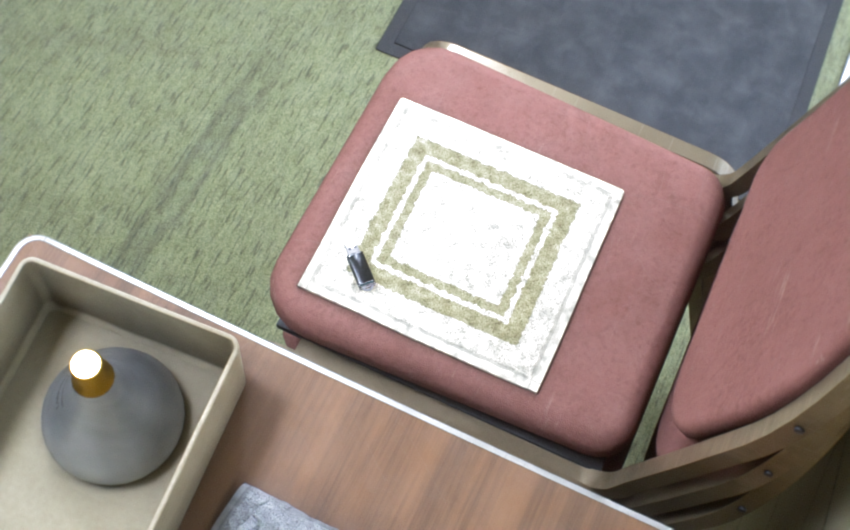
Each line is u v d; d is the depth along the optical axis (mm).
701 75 2128
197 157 1986
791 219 1027
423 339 1155
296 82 2062
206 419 927
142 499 978
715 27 2176
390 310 1165
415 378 1164
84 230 1914
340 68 2081
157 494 981
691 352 1091
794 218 1022
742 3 2205
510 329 1166
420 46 2107
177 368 1029
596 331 1176
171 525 940
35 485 976
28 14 2082
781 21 2195
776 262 1007
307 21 2118
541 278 1191
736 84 2126
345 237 1196
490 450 1023
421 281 1181
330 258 1185
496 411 1155
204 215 1941
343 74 2076
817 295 890
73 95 2018
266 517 945
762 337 949
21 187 1938
